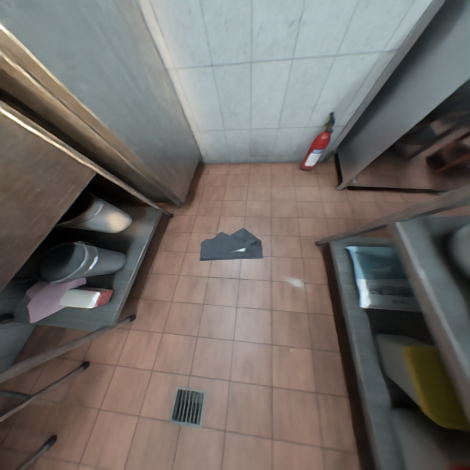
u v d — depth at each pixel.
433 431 0.334
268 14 0.470
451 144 0.548
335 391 0.530
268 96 0.697
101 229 0.677
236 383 0.559
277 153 1.043
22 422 0.550
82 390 0.581
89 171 0.465
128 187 0.599
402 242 0.339
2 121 0.301
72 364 0.623
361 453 0.461
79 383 0.592
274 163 1.132
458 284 0.285
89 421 0.539
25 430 0.540
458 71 0.399
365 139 0.743
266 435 0.493
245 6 0.458
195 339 0.634
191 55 0.573
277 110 0.757
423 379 0.338
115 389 0.575
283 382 0.551
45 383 0.600
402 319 0.486
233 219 0.914
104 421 0.536
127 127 0.444
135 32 0.449
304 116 0.779
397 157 0.634
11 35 0.230
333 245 0.624
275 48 0.542
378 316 0.494
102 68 0.363
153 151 0.562
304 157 1.066
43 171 0.364
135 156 0.485
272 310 0.665
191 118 0.824
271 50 0.548
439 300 0.274
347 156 0.884
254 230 0.866
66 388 0.588
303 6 0.452
